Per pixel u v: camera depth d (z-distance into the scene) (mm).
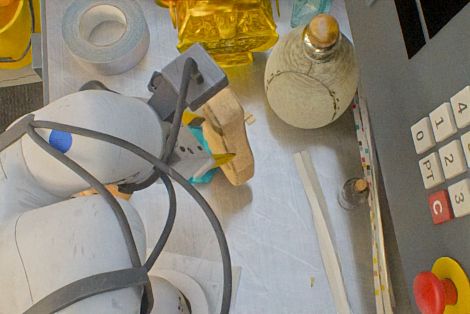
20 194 431
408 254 566
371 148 919
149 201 906
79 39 937
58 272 363
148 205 904
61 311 350
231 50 888
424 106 521
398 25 556
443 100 492
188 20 786
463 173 471
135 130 443
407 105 549
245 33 815
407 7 536
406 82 548
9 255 385
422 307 495
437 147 505
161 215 899
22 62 1948
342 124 941
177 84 479
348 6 662
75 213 384
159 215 899
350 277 868
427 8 504
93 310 354
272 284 865
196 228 892
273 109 889
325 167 920
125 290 374
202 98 481
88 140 413
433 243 521
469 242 470
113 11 972
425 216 531
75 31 941
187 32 802
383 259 866
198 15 784
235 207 901
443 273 506
